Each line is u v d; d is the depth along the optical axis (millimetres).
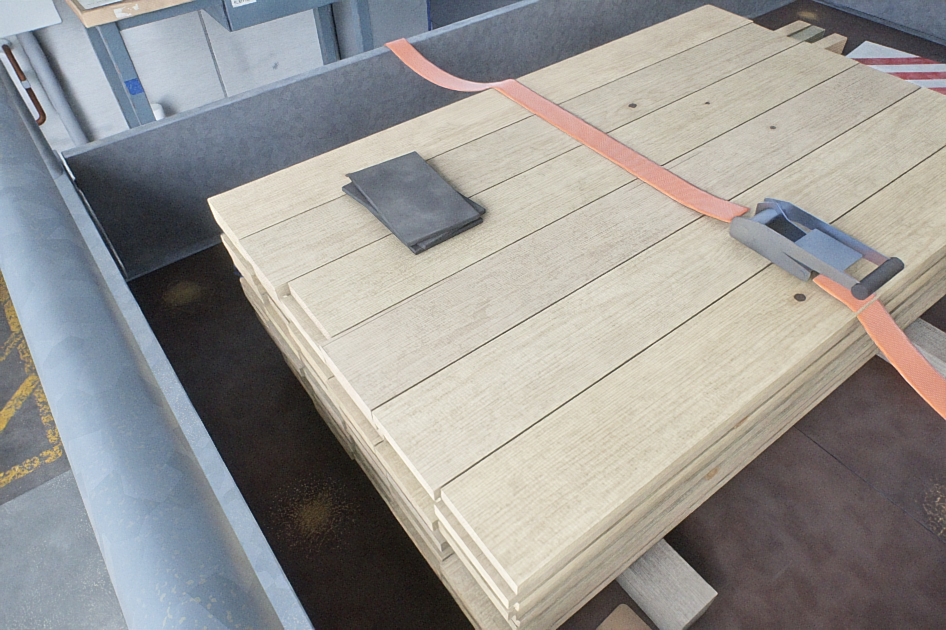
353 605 934
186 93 2599
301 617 631
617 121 1159
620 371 770
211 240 1499
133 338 277
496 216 977
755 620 910
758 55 1326
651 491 704
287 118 1454
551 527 638
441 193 979
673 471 712
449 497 662
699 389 750
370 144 1121
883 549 977
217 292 1385
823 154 1076
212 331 1308
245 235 957
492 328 821
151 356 864
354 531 1011
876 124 1137
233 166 1442
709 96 1214
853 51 2100
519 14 1685
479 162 1077
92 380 240
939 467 1069
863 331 951
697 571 959
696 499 908
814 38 2048
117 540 201
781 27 2242
